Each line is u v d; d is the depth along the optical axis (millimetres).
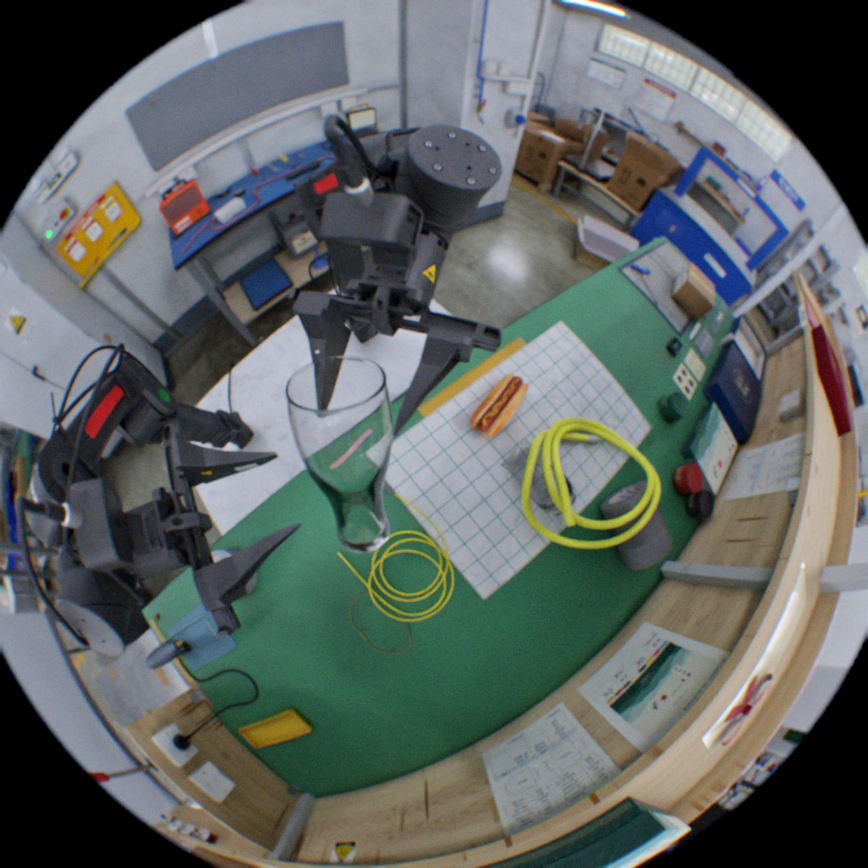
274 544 182
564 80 1685
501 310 1638
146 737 158
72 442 114
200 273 909
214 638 468
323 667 475
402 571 534
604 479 584
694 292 643
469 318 1615
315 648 486
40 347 412
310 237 1418
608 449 600
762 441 488
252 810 176
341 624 503
